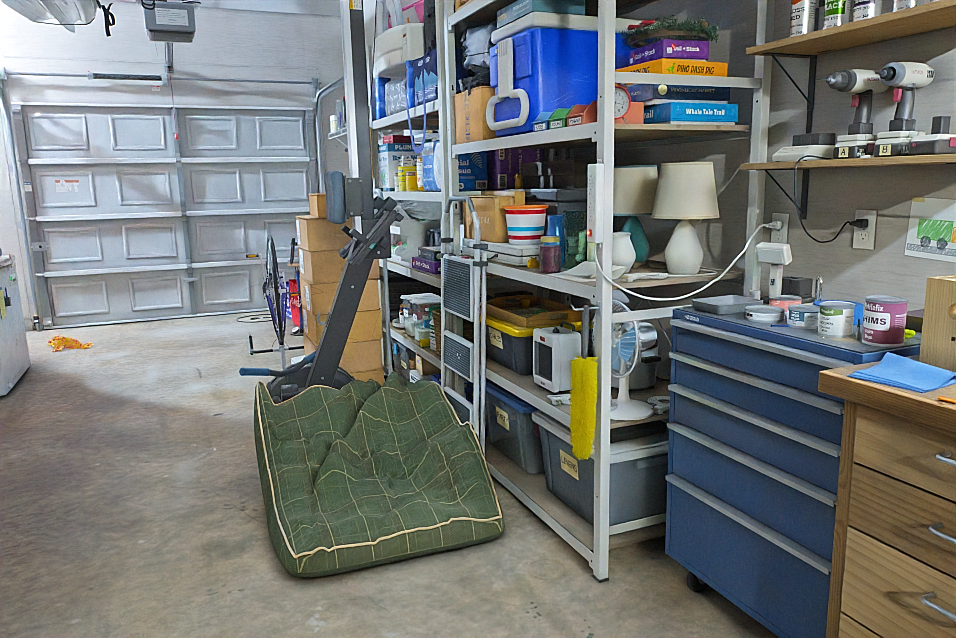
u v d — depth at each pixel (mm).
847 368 1494
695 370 2088
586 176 2953
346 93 3105
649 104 2318
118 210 7061
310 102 7608
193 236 7370
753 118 2342
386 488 2789
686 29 2285
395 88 4068
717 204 2446
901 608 1390
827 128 2183
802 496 1760
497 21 2788
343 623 2188
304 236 3726
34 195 6762
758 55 2296
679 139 2731
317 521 2527
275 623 2196
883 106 2006
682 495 2202
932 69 1837
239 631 2160
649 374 2709
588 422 2249
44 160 6705
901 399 1315
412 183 3964
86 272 7000
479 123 2973
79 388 4870
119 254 7130
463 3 3010
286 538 2484
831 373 1462
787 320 1867
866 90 1934
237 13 7188
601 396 2253
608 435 2288
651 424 2697
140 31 6883
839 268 2191
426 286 4907
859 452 1444
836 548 1544
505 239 3013
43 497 3141
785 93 2317
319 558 2393
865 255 2104
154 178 7137
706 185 2394
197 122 7204
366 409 3058
